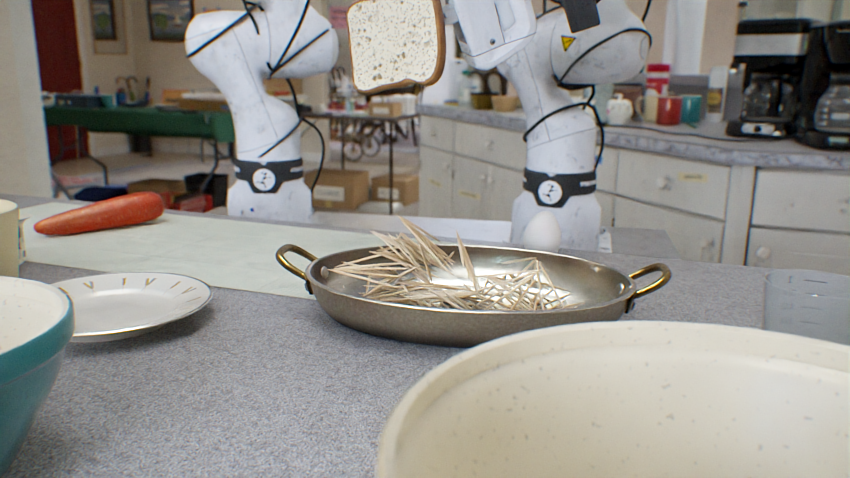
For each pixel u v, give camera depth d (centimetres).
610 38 108.7
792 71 224.7
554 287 66.2
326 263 67.6
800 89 203.0
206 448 42.4
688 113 267.6
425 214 373.8
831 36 185.9
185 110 511.5
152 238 90.3
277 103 127.0
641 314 65.7
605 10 110.6
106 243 87.7
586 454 30.8
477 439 27.9
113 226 94.2
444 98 1251.7
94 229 92.8
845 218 187.1
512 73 120.0
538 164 119.2
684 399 31.4
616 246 129.5
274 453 41.9
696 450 31.1
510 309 61.1
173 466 40.6
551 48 114.1
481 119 309.3
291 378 51.7
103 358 54.8
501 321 54.2
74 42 801.3
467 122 326.8
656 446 31.3
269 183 127.3
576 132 116.2
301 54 125.1
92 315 61.9
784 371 30.4
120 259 80.9
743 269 80.4
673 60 299.5
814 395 29.8
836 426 29.2
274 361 54.5
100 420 45.6
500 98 318.3
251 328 61.1
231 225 97.8
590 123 117.8
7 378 33.0
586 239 120.3
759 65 229.6
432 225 144.1
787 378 30.3
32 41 339.3
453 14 74.1
